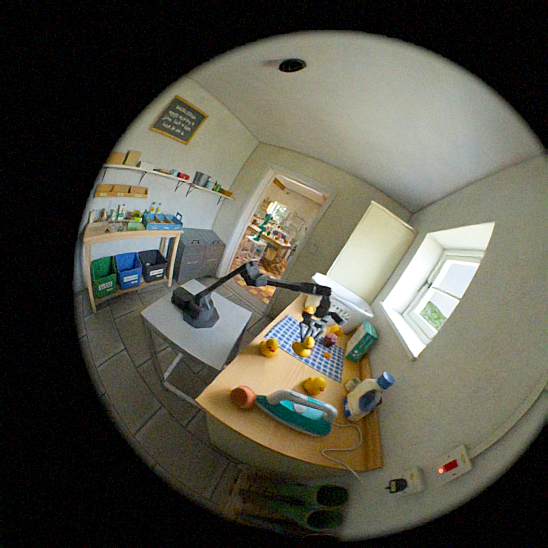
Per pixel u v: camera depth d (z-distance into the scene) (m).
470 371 0.273
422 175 0.951
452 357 0.368
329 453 0.306
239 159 1.622
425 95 0.230
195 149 0.865
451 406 0.254
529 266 0.182
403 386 0.489
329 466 0.257
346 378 0.720
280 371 0.552
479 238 0.570
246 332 1.708
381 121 0.617
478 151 0.345
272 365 0.556
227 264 2.317
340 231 1.900
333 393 0.585
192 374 0.828
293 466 0.293
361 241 1.353
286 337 0.764
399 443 0.293
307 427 0.342
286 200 5.749
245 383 0.412
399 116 0.494
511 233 0.275
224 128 0.958
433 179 0.900
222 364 0.487
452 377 0.321
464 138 0.343
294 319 0.946
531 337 0.125
